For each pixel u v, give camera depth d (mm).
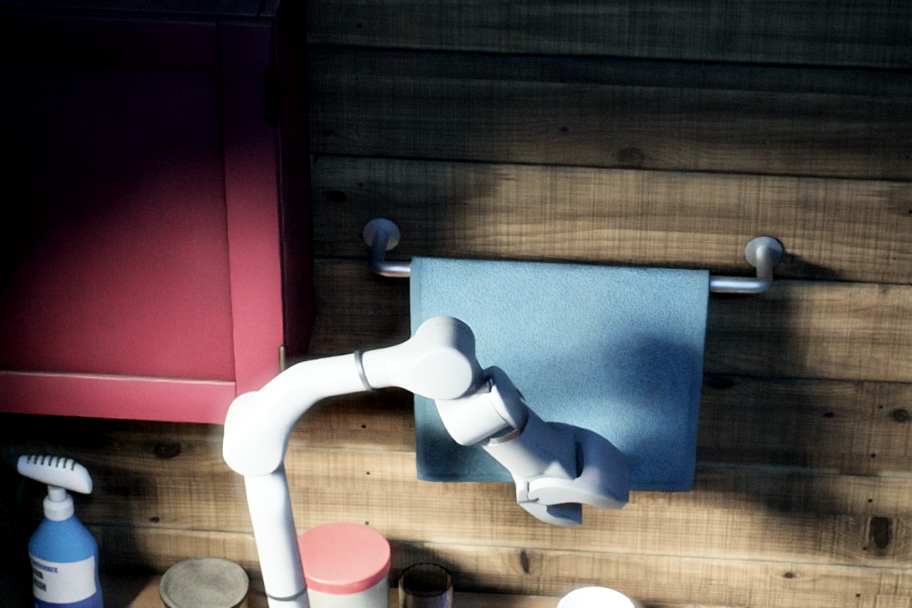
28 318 2796
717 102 2834
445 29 2815
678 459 2969
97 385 2829
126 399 2836
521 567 3210
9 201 2717
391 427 3111
